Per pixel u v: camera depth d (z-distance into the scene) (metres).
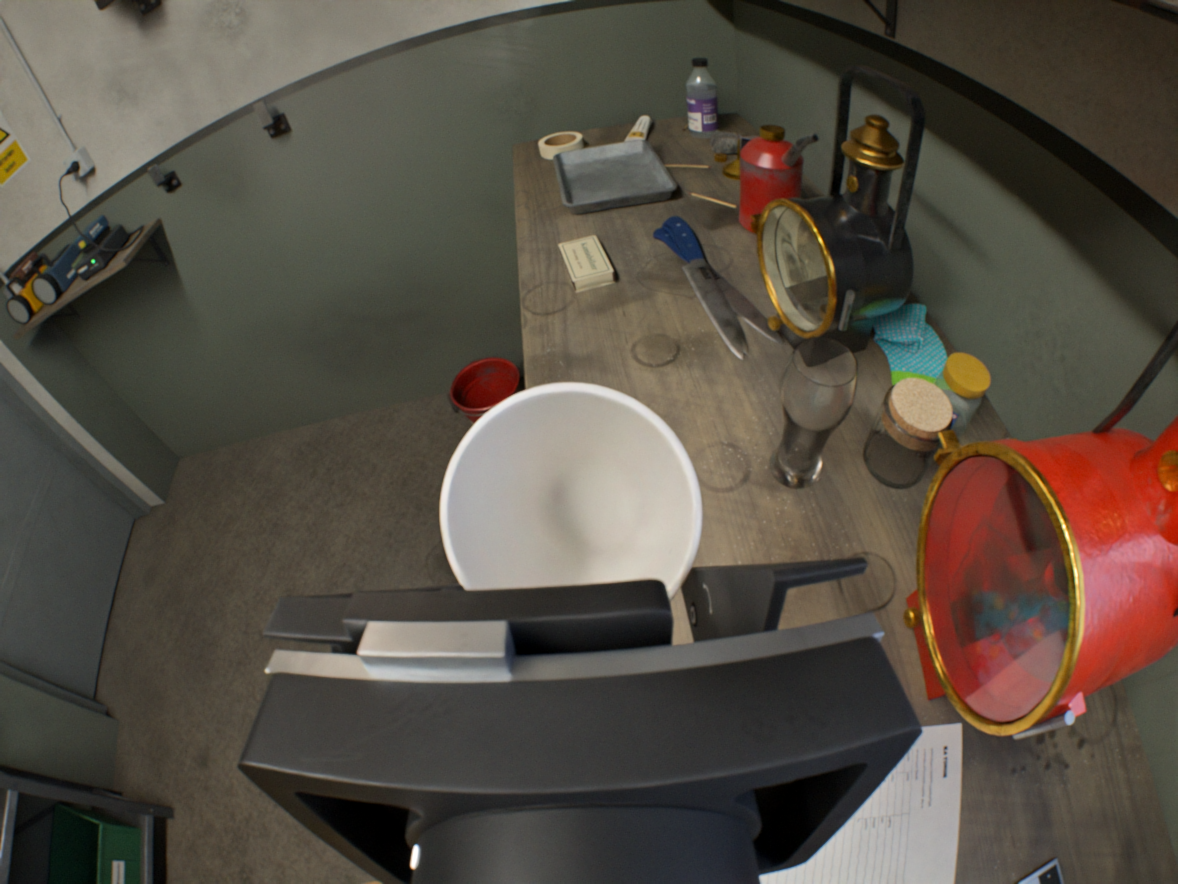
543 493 0.231
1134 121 0.220
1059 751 0.296
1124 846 0.211
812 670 0.067
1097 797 0.252
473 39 1.001
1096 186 0.293
